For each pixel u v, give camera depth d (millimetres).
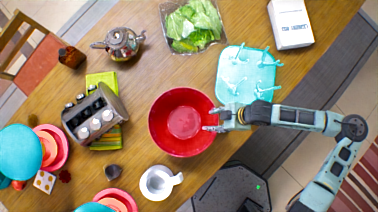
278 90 1354
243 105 1025
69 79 1395
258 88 1290
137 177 1348
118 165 1355
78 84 1391
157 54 1388
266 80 1343
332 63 2105
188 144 1313
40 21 2220
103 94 1166
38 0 2236
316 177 821
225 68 1354
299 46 1348
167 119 1354
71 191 1353
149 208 1334
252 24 1383
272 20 1352
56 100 1389
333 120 880
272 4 1309
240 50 1273
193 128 1351
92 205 996
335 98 2084
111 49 1269
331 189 779
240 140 1344
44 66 1683
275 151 2072
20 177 998
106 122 1194
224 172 1818
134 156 1355
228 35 1383
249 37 1378
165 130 1339
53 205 1351
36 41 2208
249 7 1390
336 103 2086
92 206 991
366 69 2096
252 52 1355
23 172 989
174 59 1383
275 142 2077
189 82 1372
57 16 2217
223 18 1390
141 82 1380
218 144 1346
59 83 1395
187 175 1340
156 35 1395
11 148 969
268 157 2071
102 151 1362
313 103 2089
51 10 2224
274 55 1368
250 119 938
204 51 1380
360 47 2106
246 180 1809
